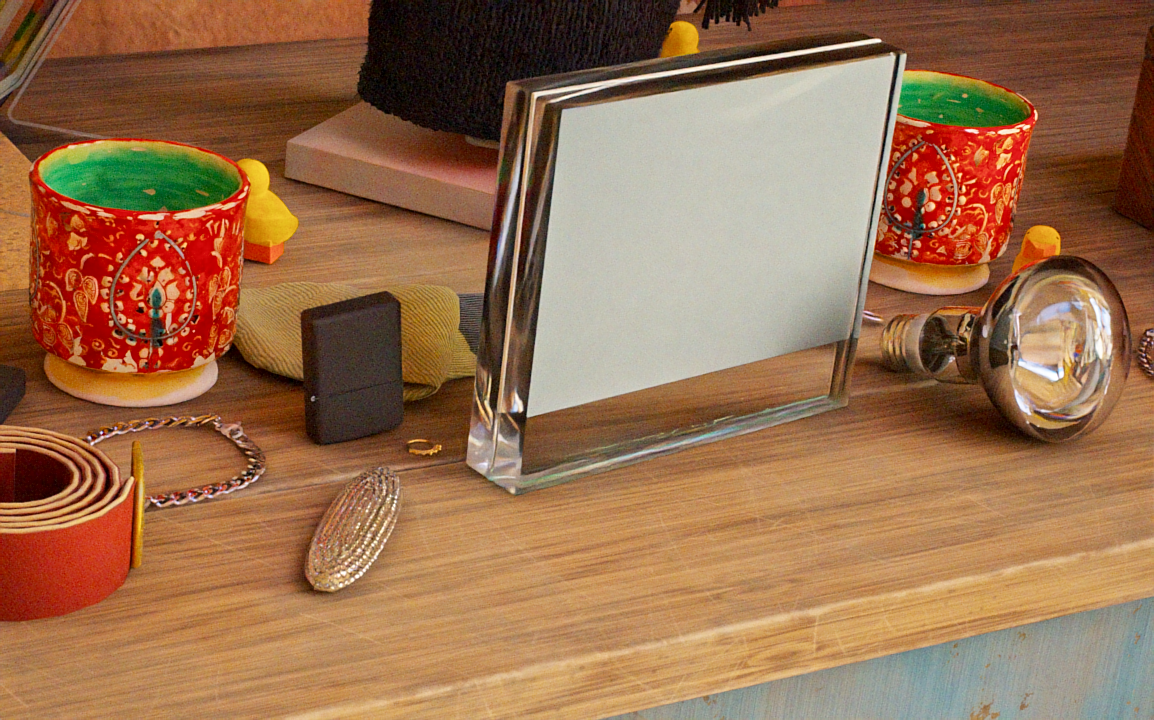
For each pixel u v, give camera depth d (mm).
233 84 1461
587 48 1299
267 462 1060
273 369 1122
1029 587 1056
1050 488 1115
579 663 950
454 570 997
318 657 931
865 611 1014
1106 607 1117
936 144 1255
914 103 1328
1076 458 1144
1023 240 1272
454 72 1290
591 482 1075
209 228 1064
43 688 894
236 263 1089
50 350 1085
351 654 935
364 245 1273
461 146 1352
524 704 944
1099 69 1660
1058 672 1118
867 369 1206
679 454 1106
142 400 1089
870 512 1077
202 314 1079
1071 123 1557
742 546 1039
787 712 1044
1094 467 1138
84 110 1399
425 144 1349
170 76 1461
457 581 990
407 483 1056
